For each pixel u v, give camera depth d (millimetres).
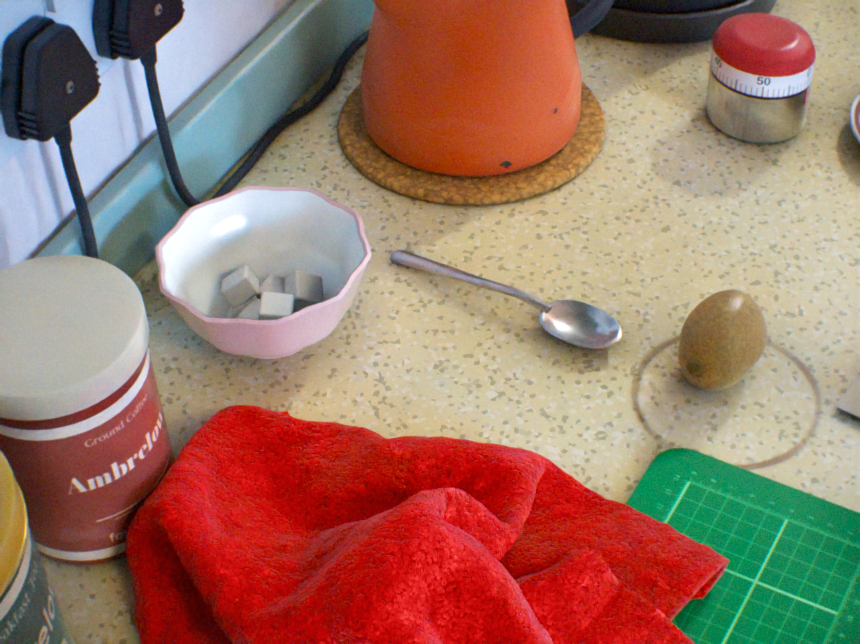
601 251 786
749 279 766
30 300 593
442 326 746
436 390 713
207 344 741
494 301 759
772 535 635
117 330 578
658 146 856
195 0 786
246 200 753
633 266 776
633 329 741
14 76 630
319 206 747
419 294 765
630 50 934
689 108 884
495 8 762
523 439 688
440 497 597
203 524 598
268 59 847
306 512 636
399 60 793
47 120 640
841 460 670
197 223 743
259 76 843
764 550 629
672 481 661
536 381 715
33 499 605
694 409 698
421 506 575
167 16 706
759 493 654
